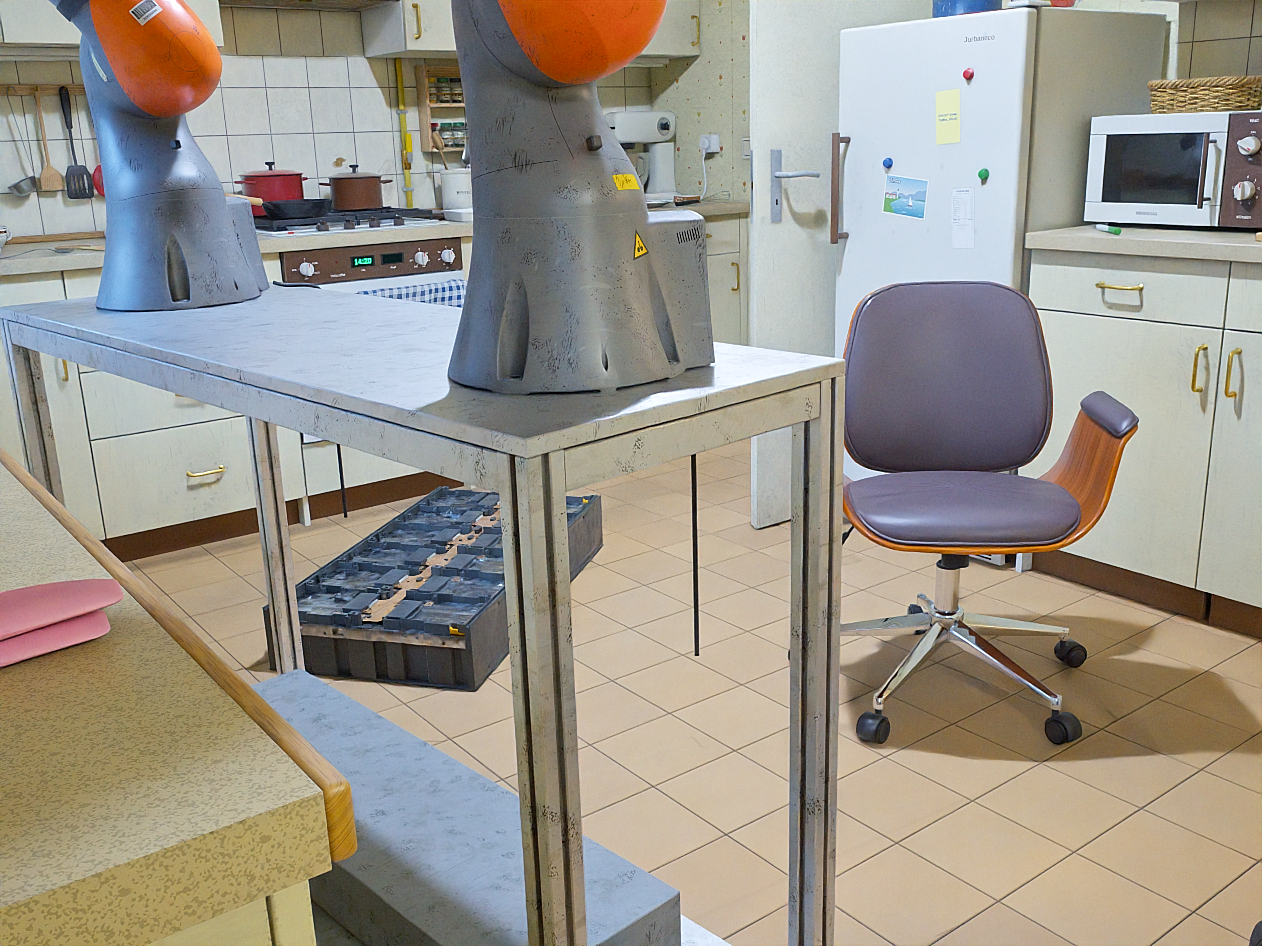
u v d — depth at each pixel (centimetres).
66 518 87.0
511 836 159.5
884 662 265.5
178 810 48.1
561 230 107.8
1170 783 213.6
